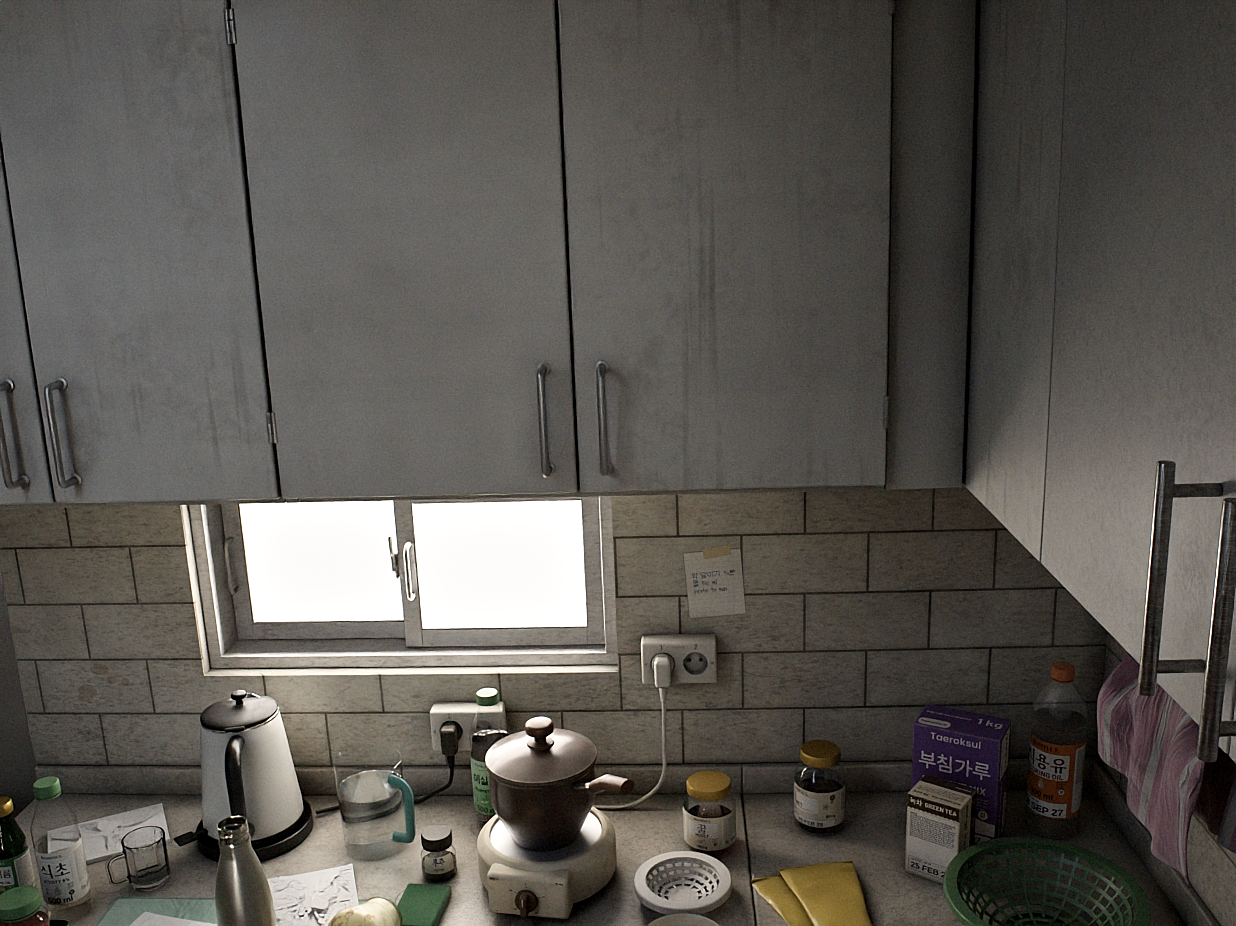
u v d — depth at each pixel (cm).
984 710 178.8
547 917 151.2
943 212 132.0
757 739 181.7
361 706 183.4
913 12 126.8
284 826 170.6
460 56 128.3
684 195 130.9
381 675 181.9
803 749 170.2
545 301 134.6
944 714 167.3
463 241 133.3
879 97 127.4
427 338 136.3
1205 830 141.1
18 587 181.2
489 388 137.5
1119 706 98.5
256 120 131.0
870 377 135.1
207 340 137.6
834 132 128.5
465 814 179.6
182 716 185.4
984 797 161.7
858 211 130.5
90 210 134.3
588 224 132.2
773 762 182.6
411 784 185.2
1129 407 87.7
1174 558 80.0
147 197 133.7
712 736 181.9
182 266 135.5
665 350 135.4
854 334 133.9
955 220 132.2
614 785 145.1
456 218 132.7
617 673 180.0
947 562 173.2
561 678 180.6
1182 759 84.9
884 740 180.8
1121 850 162.4
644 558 175.1
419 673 181.8
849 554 173.5
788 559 174.2
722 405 136.7
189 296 136.3
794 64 126.9
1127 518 88.6
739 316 134.0
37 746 188.1
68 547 179.1
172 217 134.1
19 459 142.4
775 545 173.7
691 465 138.7
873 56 126.3
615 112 129.0
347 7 127.5
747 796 182.1
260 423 139.8
